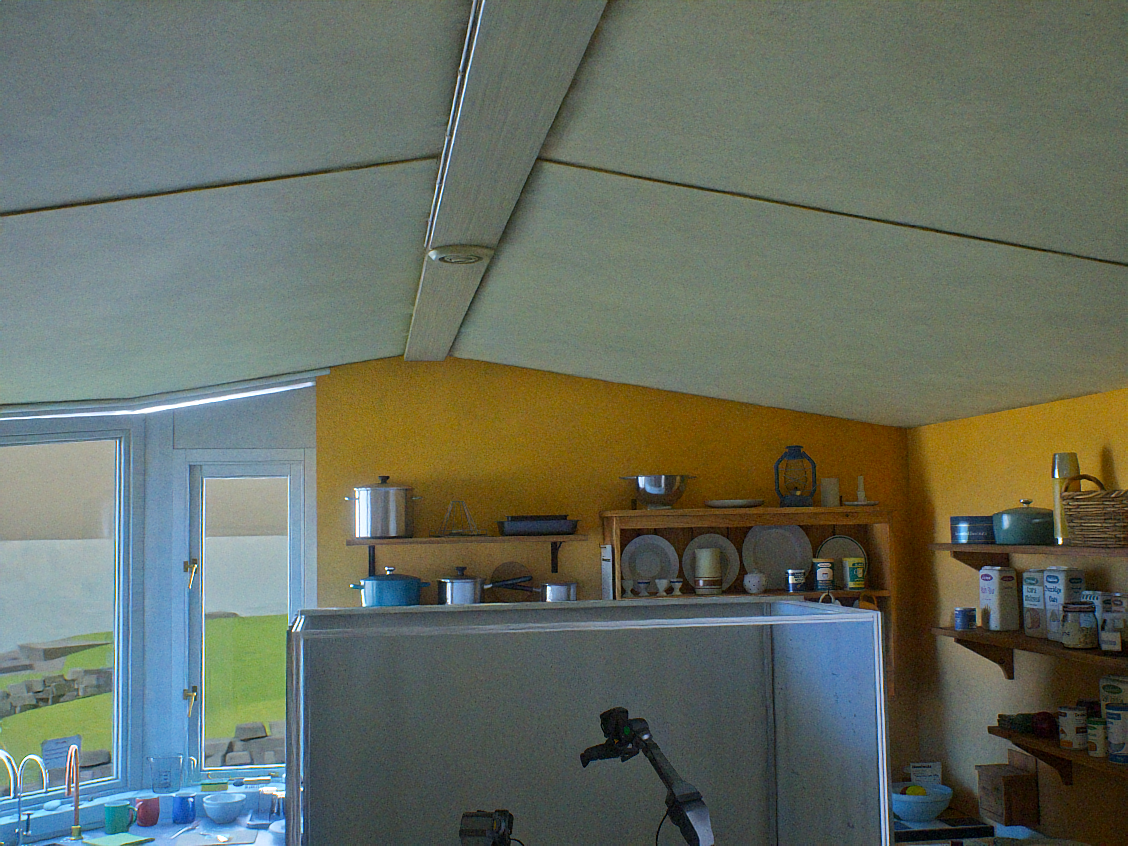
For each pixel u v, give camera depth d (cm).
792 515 485.3
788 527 505.0
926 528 501.7
